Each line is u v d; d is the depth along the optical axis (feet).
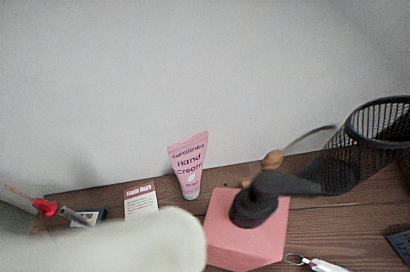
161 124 0.813
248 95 0.666
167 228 0.187
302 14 0.464
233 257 0.526
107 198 1.282
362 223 0.701
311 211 0.782
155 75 0.624
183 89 0.662
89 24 0.511
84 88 0.684
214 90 0.657
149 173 1.181
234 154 0.960
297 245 0.748
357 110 0.579
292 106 0.693
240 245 0.445
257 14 0.470
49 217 1.426
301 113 0.717
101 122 0.826
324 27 0.484
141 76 0.630
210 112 0.741
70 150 1.022
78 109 0.771
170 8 0.470
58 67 0.622
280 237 0.423
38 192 1.569
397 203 0.688
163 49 0.553
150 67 0.602
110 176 1.248
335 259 0.685
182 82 0.639
